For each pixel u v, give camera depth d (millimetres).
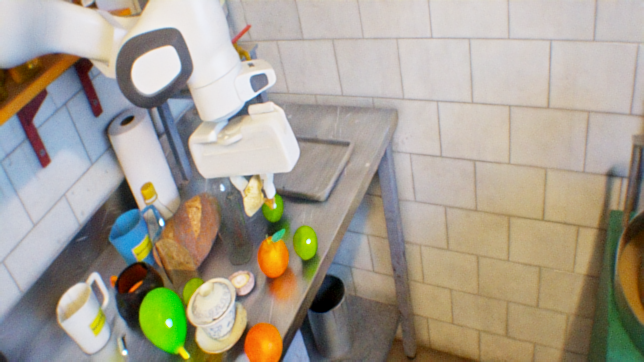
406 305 1718
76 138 1167
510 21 1116
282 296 997
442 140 1376
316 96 1508
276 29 1447
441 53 1242
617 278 926
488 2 1119
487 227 1456
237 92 728
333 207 1152
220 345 932
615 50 1031
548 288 1462
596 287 1374
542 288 1473
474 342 1746
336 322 1621
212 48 693
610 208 1229
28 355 1046
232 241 1155
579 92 1120
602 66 1063
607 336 908
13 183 1027
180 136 1474
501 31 1139
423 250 1630
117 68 659
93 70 1194
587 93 1111
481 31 1163
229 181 1333
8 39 591
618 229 1076
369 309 1823
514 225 1405
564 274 1406
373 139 1304
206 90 711
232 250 1133
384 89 1380
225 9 1199
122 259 1210
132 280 1102
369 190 1606
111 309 1090
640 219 1023
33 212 1076
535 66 1142
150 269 1056
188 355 941
